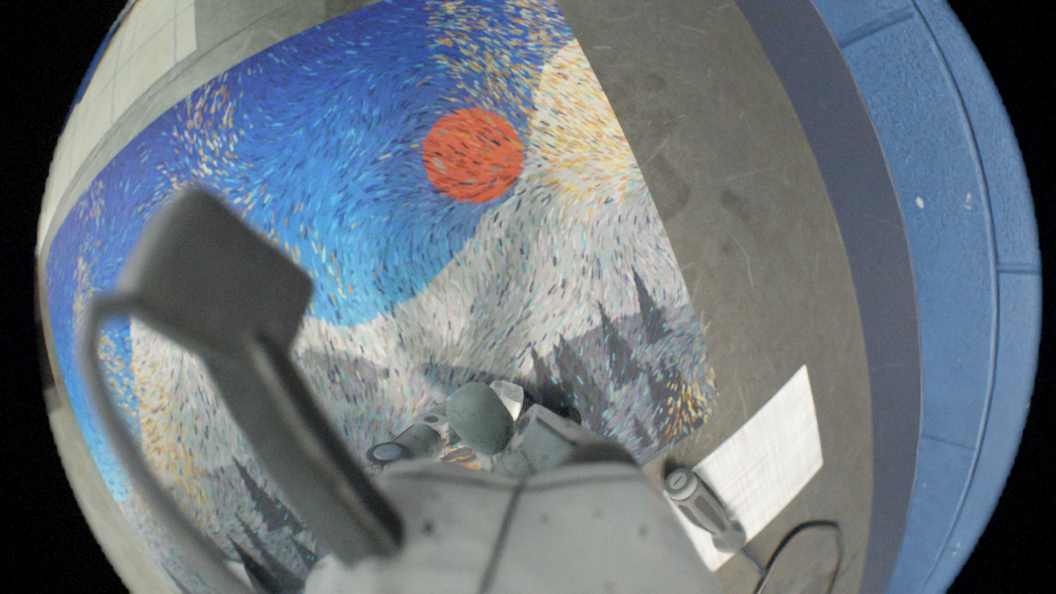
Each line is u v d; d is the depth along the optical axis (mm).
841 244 280
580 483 58
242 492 161
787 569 290
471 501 53
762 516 265
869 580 354
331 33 166
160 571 132
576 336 210
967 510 166
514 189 198
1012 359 122
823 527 291
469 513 51
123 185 132
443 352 191
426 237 187
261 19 153
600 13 210
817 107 237
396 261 184
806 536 293
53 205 97
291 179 166
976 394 173
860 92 194
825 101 227
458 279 192
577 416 194
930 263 202
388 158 180
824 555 314
